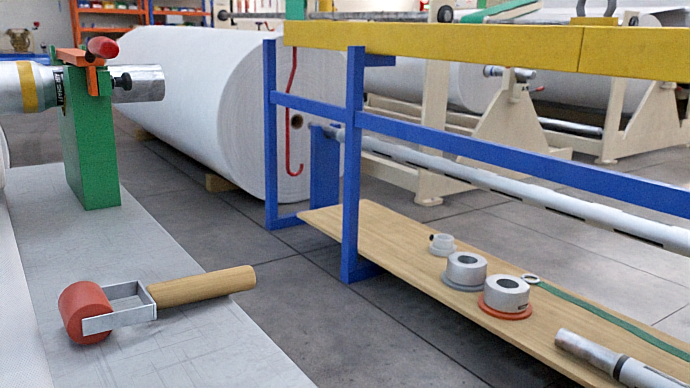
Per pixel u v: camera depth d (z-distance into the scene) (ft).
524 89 11.577
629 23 13.730
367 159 12.460
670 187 3.854
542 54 4.812
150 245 2.151
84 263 1.978
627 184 4.103
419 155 7.617
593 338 5.486
